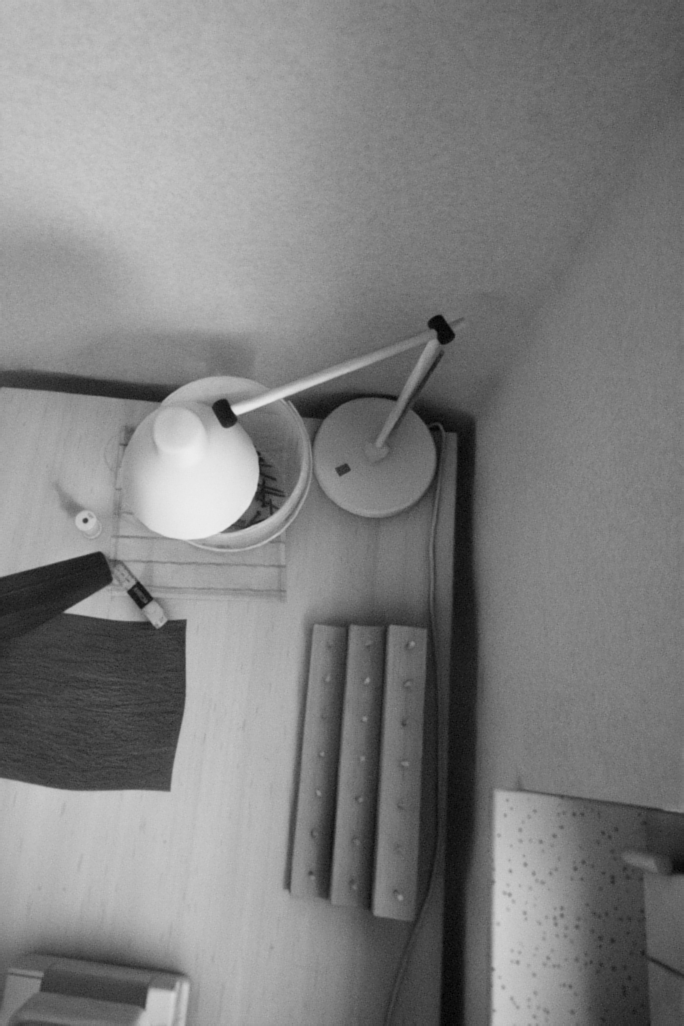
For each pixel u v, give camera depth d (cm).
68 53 68.1
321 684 108.0
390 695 100.9
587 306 78.9
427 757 105.8
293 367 118.0
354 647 106.3
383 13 60.9
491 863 81.2
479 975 93.1
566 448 81.0
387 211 82.5
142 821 103.7
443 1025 107.7
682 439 56.3
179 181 81.9
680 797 51.6
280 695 108.9
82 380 131.4
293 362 116.5
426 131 71.6
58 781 105.5
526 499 93.4
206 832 103.1
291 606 113.0
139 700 108.9
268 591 113.7
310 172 78.4
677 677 53.6
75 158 80.5
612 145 70.5
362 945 98.5
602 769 64.3
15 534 117.4
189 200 84.6
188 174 80.8
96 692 109.3
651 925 73.5
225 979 97.5
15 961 98.5
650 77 63.4
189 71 68.4
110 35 65.9
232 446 80.2
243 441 83.2
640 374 64.6
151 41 65.9
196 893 100.7
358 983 97.1
